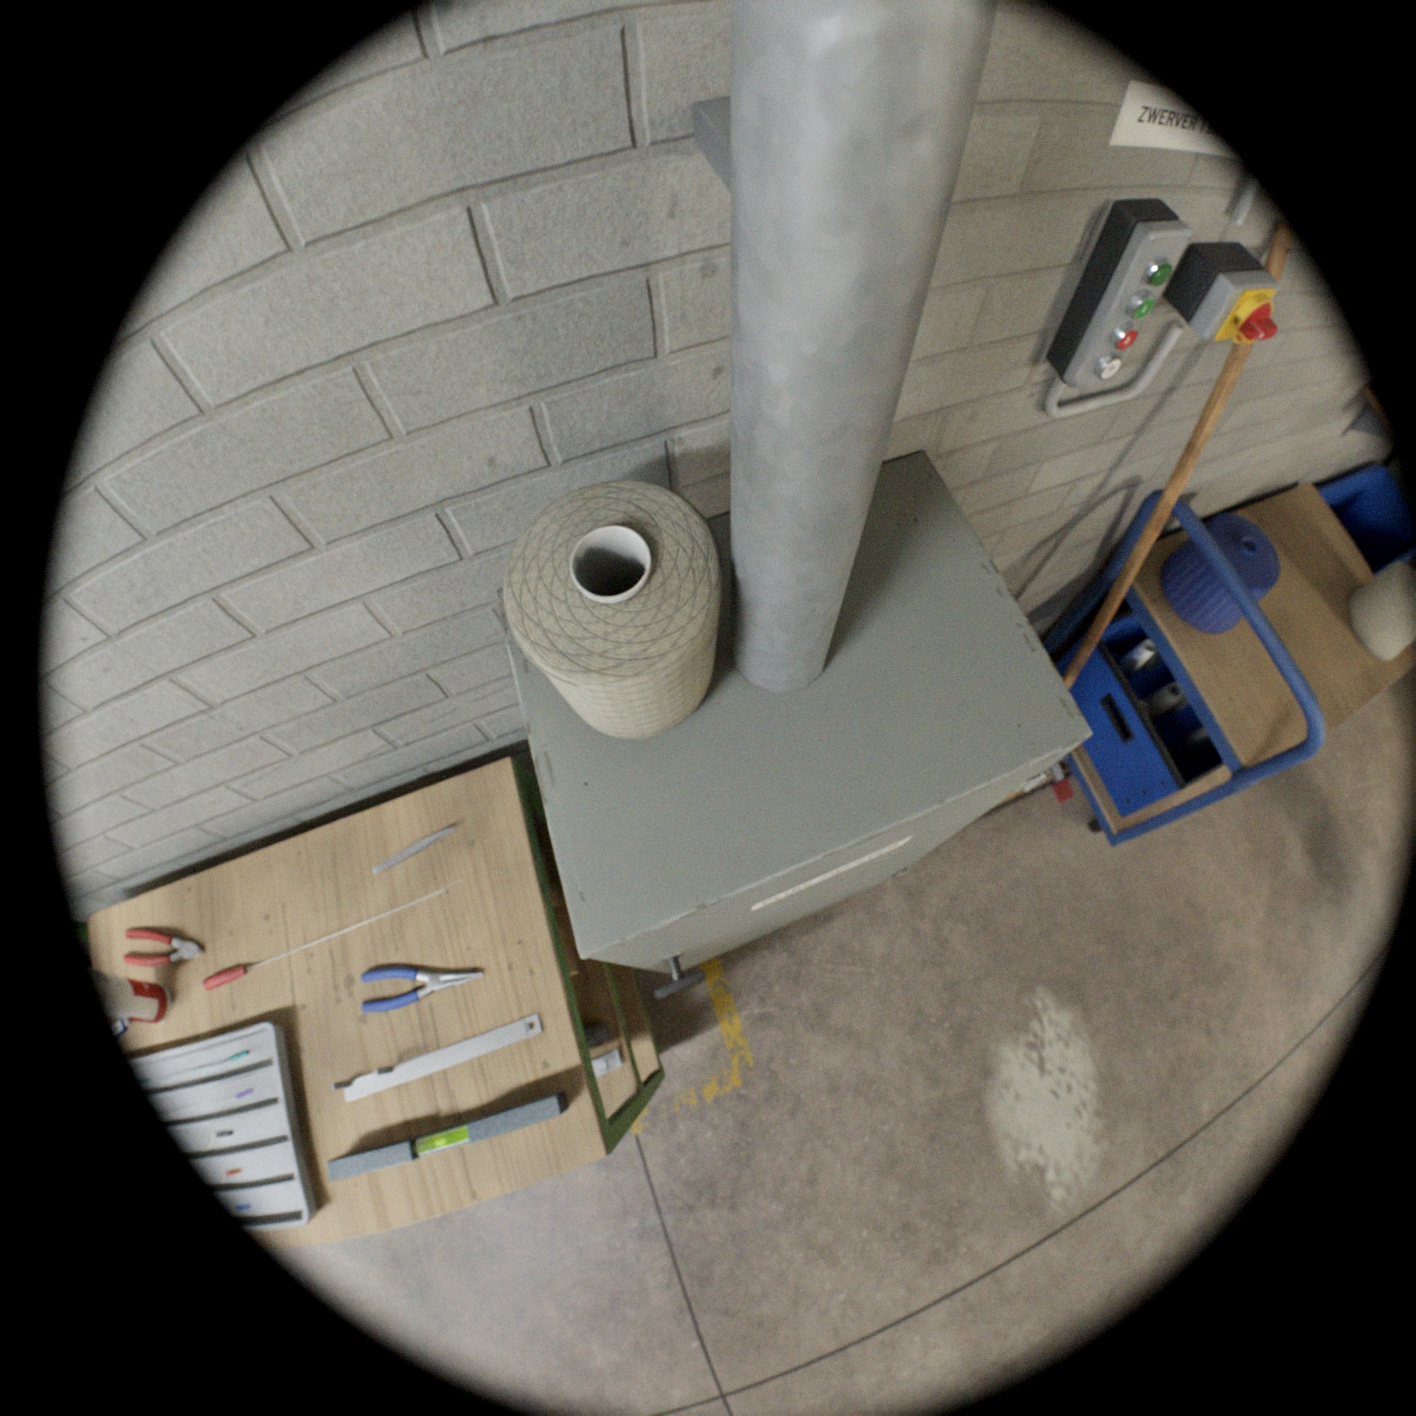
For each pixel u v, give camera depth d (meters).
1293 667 0.823
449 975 0.749
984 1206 1.334
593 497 0.487
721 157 0.328
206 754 0.668
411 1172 0.665
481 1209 1.325
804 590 0.439
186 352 0.332
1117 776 1.479
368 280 0.354
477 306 0.398
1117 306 0.548
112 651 0.486
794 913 1.065
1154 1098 1.415
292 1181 0.629
